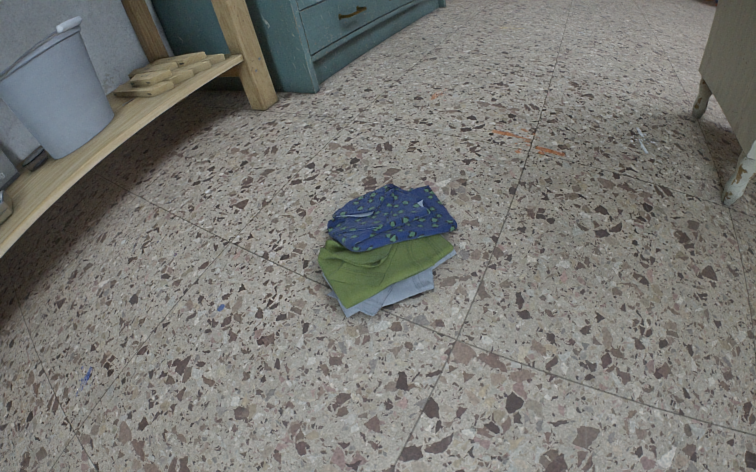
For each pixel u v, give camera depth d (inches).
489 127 26.21
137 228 24.64
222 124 34.87
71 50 19.47
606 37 40.26
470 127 26.54
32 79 17.33
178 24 37.03
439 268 17.81
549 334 14.30
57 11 25.91
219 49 37.28
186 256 21.37
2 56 22.24
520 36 41.72
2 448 12.08
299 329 16.53
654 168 20.44
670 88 28.44
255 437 13.00
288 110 33.92
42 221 29.75
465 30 45.56
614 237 17.18
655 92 27.98
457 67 35.54
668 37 40.72
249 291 18.60
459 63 36.33
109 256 22.87
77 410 14.14
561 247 17.40
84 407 14.28
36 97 18.32
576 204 19.31
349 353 15.31
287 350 15.81
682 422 10.11
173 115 40.94
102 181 32.32
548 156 22.78
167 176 29.41
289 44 32.11
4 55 22.40
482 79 32.64
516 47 38.62
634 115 25.32
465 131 26.22
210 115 37.59
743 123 14.38
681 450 9.39
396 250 18.02
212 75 28.20
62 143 22.00
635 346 12.93
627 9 53.48
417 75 35.19
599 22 45.96
